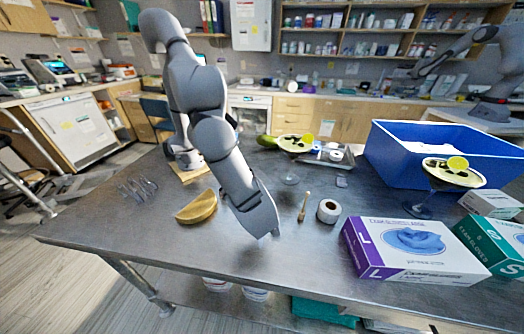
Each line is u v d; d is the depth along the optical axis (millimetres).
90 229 456
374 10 1794
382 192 600
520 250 366
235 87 2070
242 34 1895
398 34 1872
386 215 516
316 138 2133
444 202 566
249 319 781
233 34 1910
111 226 464
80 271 1160
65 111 1750
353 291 351
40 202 1290
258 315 794
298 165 728
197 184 614
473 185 389
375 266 333
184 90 215
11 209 1504
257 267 385
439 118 1768
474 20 1655
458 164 459
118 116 2341
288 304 830
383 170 649
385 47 1833
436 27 1698
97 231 451
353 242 402
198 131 236
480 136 650
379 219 425
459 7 1672
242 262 394
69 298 1035
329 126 2014
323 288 354
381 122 739
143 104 1882
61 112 1720
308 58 2148
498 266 370
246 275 371
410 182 592
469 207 535
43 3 1810
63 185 1598
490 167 523
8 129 1266
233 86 2121
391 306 331
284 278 368
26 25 1605
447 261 343
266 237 447
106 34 2383
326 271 381
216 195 570
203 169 663
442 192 606
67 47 2145
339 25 1790
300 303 762
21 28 1578
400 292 351
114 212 504
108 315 974
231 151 272
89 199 544
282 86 2178
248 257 403
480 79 1985
